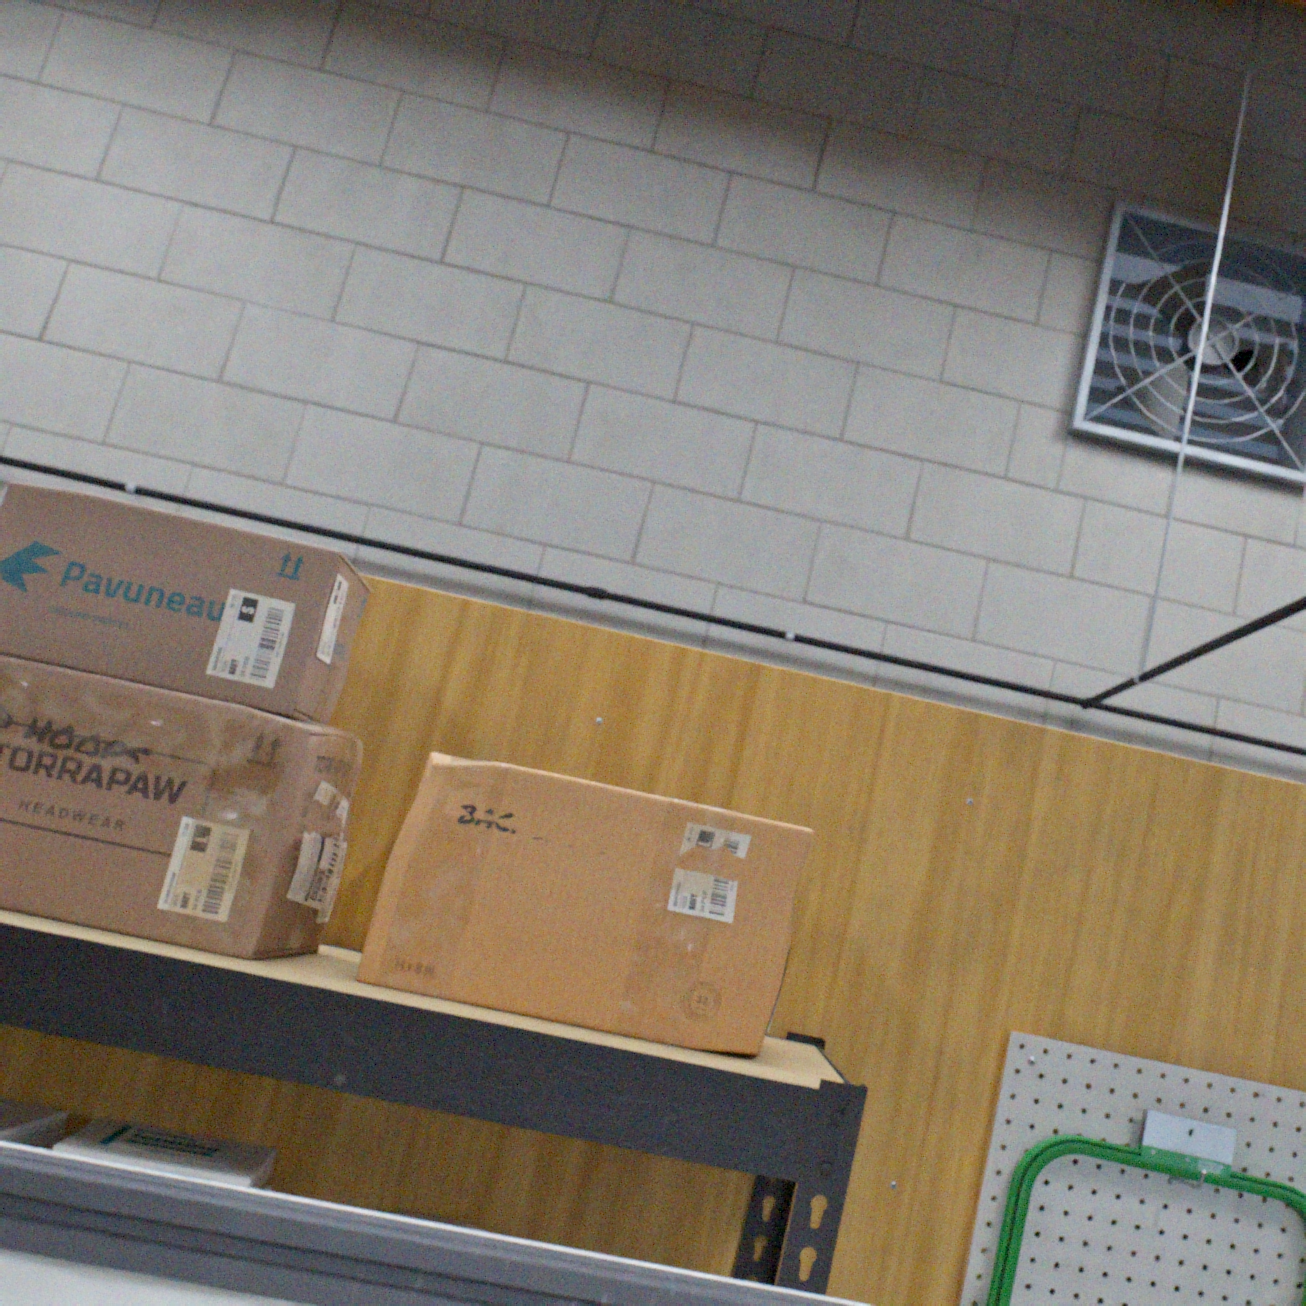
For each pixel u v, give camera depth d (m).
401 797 1.812
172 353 4.021
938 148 4.379
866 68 4.401
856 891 1.851
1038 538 4.193
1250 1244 1.800
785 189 4.303
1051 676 4.125
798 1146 1.343
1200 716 4.150
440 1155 1.743
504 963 1.452
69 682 1.456
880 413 4.209
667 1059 1.345
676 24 4.360
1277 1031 1.876
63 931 1.341
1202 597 4.214
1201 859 1.906
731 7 4.390
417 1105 1.315
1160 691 4.150
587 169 4.247
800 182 4.312
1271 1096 1.836
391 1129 1.742
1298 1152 1.827
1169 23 4.539
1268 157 4.492
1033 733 1.912
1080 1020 1.852
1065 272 4.351
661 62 4.332
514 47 4.292
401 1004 1.329
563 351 4.141
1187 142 4.472
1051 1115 1.803
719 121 4.319
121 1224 0.880
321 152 4.172
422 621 1.853
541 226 4.201
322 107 4.196
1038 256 4.350
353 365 4.069
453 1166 1.742
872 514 4.153
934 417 4.224
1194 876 1.901
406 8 4.277
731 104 4.333
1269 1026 1.876
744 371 4.188
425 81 4.243
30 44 4.137
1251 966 1.888
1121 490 4.247
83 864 1.422
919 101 4.399
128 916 1.419
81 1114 1.709
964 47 4.448
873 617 4.099
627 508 4.080
